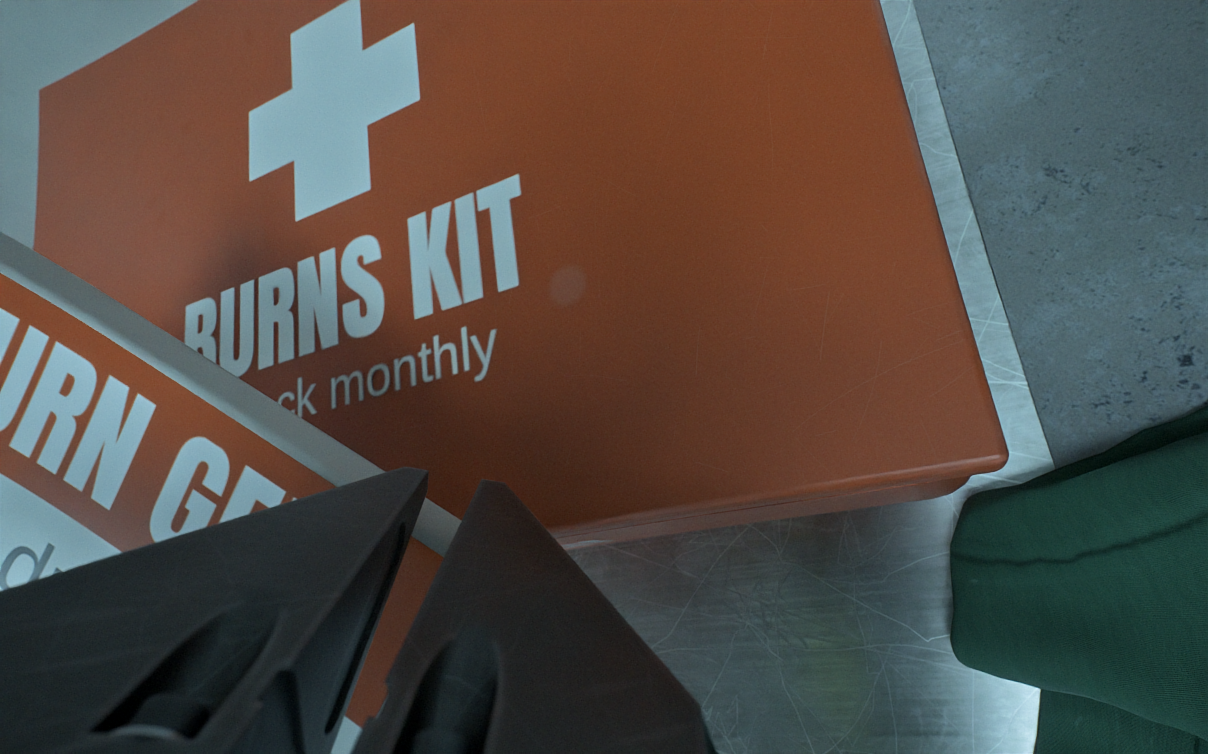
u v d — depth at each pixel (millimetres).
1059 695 186
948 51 231
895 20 243
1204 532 163
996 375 208
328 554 86
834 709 210
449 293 177
